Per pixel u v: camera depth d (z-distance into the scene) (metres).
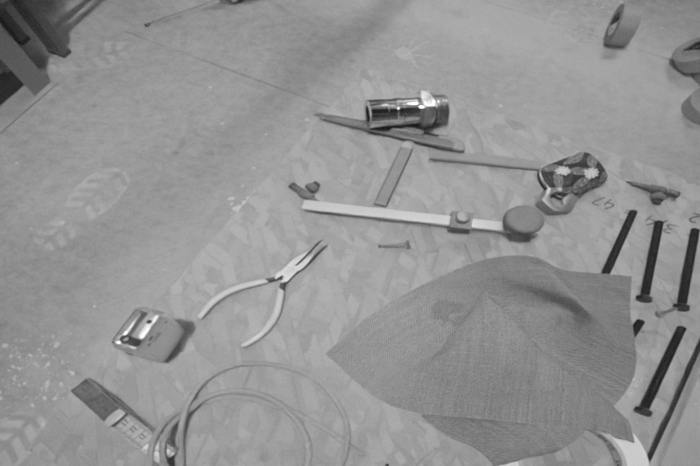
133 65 1.697
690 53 1.681
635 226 0.599
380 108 0.607
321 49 1.726
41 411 1.288
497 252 0.586
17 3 1.502
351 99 0.666
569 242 0.591
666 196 0.603
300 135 1.599
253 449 0.507
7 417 1.282
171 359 0.539
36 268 1.430
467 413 0.504
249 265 0.579
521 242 0.591
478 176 0.623
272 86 1.668
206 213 1.495
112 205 1.504
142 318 0.471
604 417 0.476
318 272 0.576
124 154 1.569
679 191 0.616
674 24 1.772
